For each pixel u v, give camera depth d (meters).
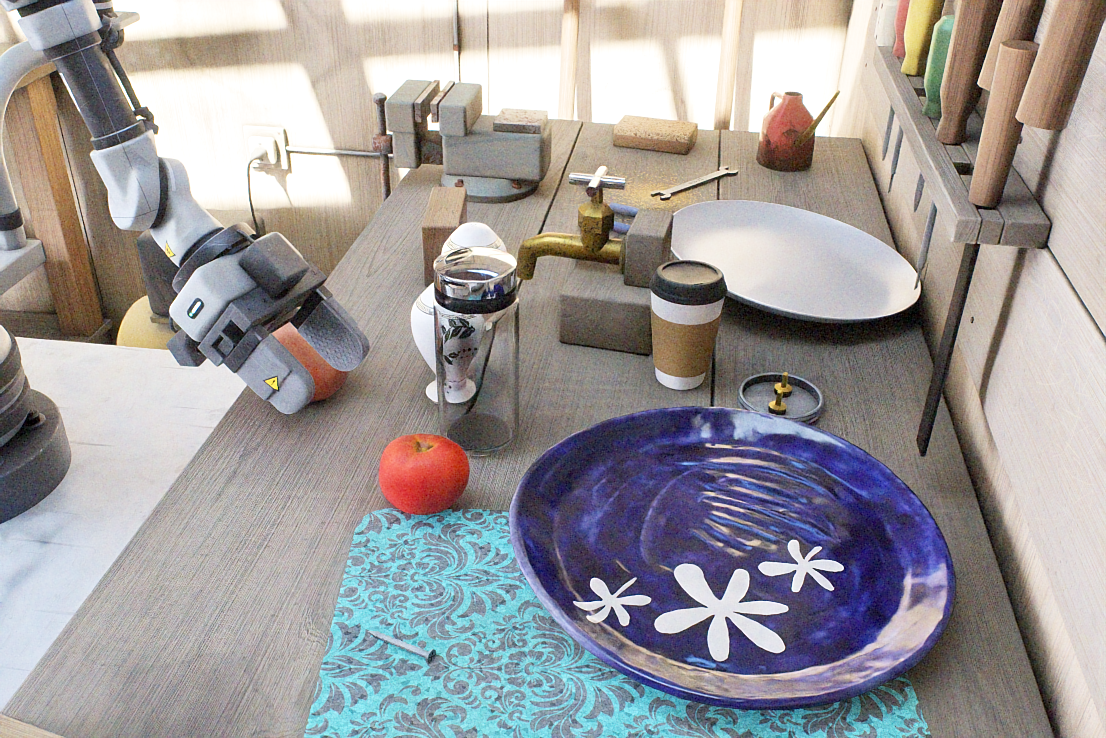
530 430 0.856
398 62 1.945
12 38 2.040
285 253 0.718
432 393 0.891
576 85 1.915
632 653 0.619
